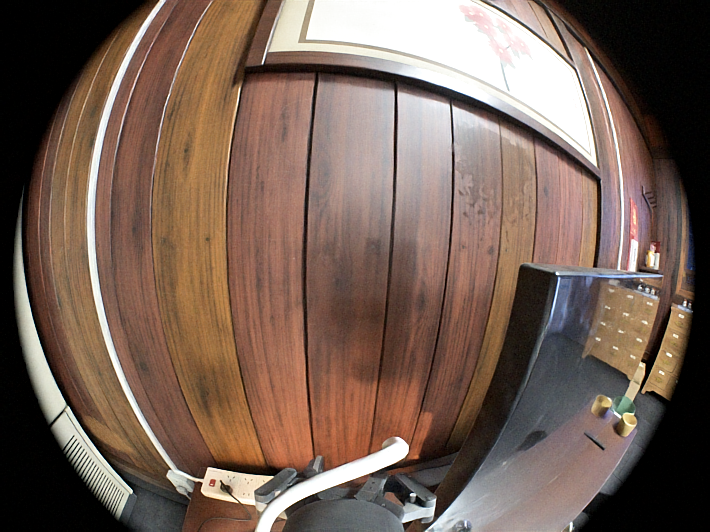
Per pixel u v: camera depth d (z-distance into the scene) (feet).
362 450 1.558
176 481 1.253
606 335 0.368
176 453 1.300
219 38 0.771
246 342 1.211
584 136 1.339
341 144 1.093
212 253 1.084
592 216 1.569
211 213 1.042
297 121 1.022
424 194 1.216
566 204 1.449
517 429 0.333
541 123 1.169
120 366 1.061
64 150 0.588
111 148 0.779
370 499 0.345
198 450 1.322
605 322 0.346
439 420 1.621
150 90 0.757
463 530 0.600
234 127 0.983
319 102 1.021
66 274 0.827
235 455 1.381
